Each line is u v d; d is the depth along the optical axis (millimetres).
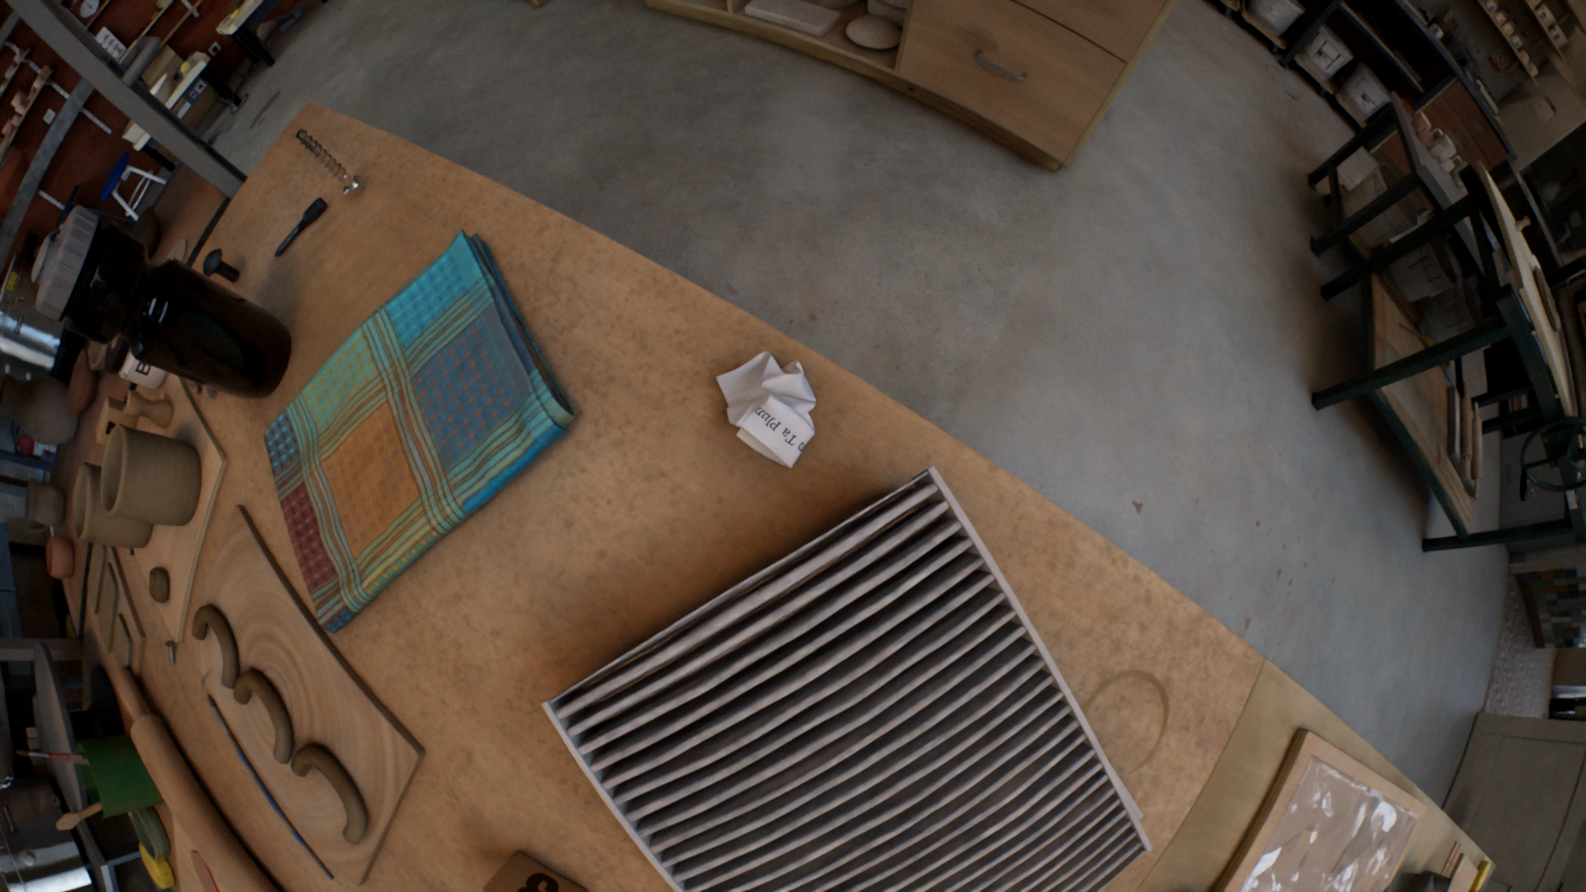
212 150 434
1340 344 1157
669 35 1313
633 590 262
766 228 1166
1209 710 248
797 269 1146
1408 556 1020
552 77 1283
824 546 239
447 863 225
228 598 242
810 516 270
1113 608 261
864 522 226
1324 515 1050
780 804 196
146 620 238
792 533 269
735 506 271
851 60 1237
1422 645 953
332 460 260
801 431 267
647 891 229
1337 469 1076
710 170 1199
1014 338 1122
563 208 1181
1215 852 225
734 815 191
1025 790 200
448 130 1252
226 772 220
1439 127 870
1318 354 1145
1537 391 341
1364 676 950
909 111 1247
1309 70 1375
